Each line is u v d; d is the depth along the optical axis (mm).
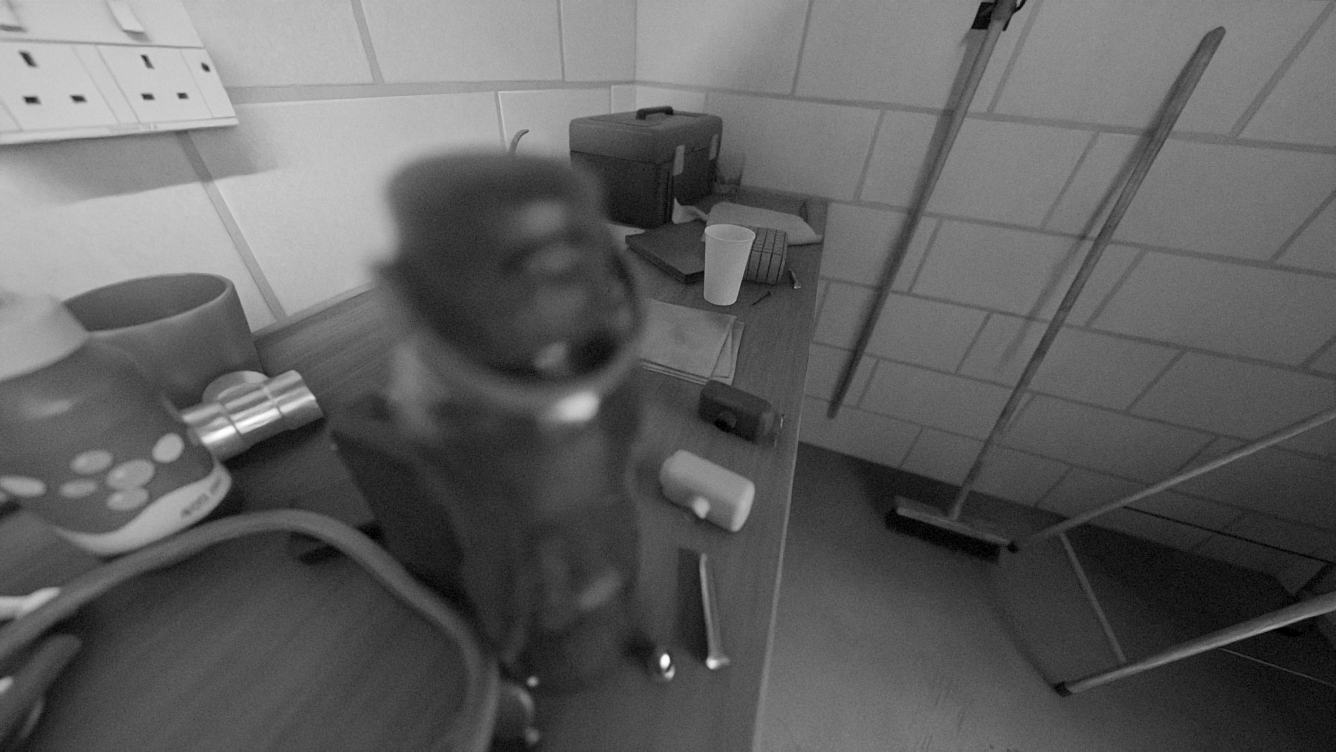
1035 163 982
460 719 191
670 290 638
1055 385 1234
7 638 211
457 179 88
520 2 715
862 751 914
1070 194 991
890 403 1445
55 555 268
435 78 601
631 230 837
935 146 1026
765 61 1048
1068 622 1167
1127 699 1026
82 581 231
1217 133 863
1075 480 1372
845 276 1266
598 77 998
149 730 205
